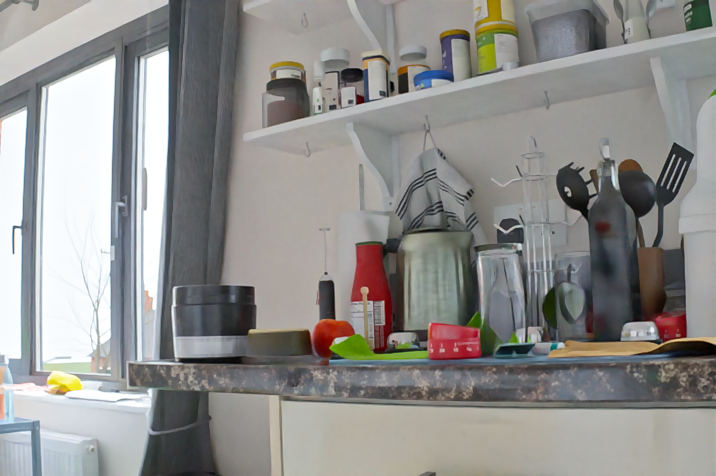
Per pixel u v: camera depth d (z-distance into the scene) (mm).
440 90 1330
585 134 1368
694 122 1249
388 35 1636
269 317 1788
